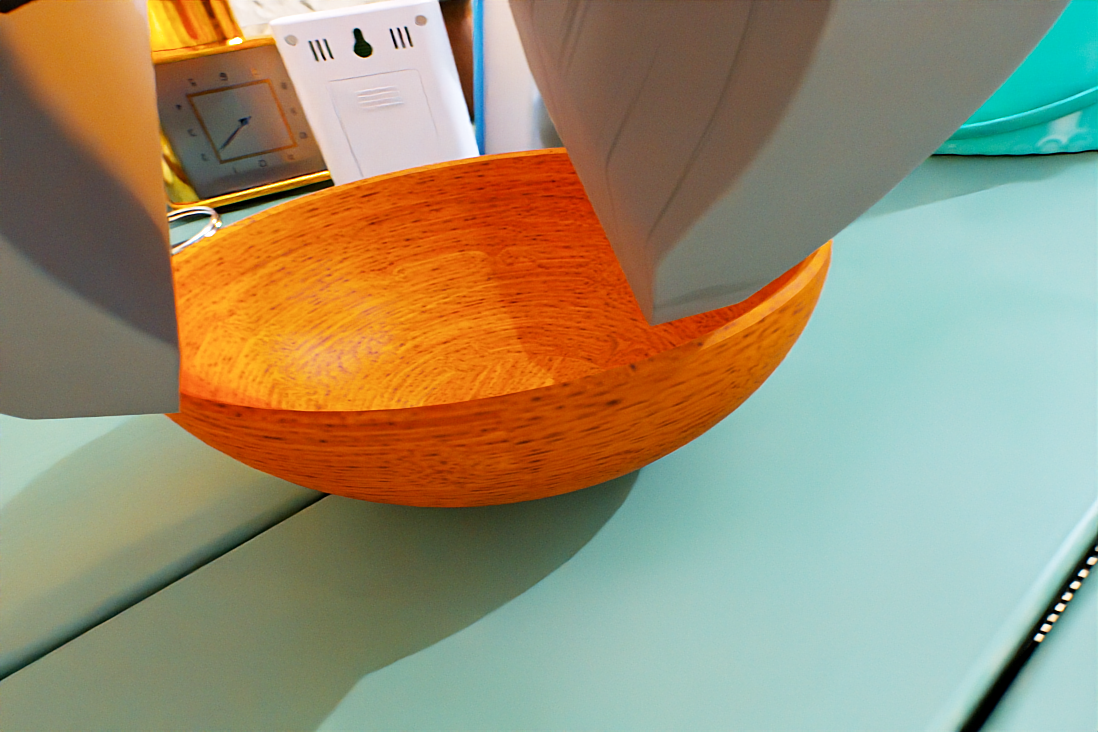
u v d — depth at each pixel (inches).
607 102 2.96
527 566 5.25
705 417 4.27
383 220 7.23
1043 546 4.82
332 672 4.70
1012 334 6.95
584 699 4.31
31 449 7.47
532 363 7.03
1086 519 4.98
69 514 6.46
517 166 7.23
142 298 2.44
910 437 5.90
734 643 4.50
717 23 2.17
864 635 4.43
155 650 5.04
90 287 2.12
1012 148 10.79
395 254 7.33
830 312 7.73
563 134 4.26
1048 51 9.76
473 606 5.01
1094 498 5.11
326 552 5.64
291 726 4.41
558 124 4.32
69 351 2.43
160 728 4.51
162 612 5.33
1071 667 4.09
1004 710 3.96
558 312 7.32
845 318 7.59
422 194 7.28
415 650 4.76
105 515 6.38
